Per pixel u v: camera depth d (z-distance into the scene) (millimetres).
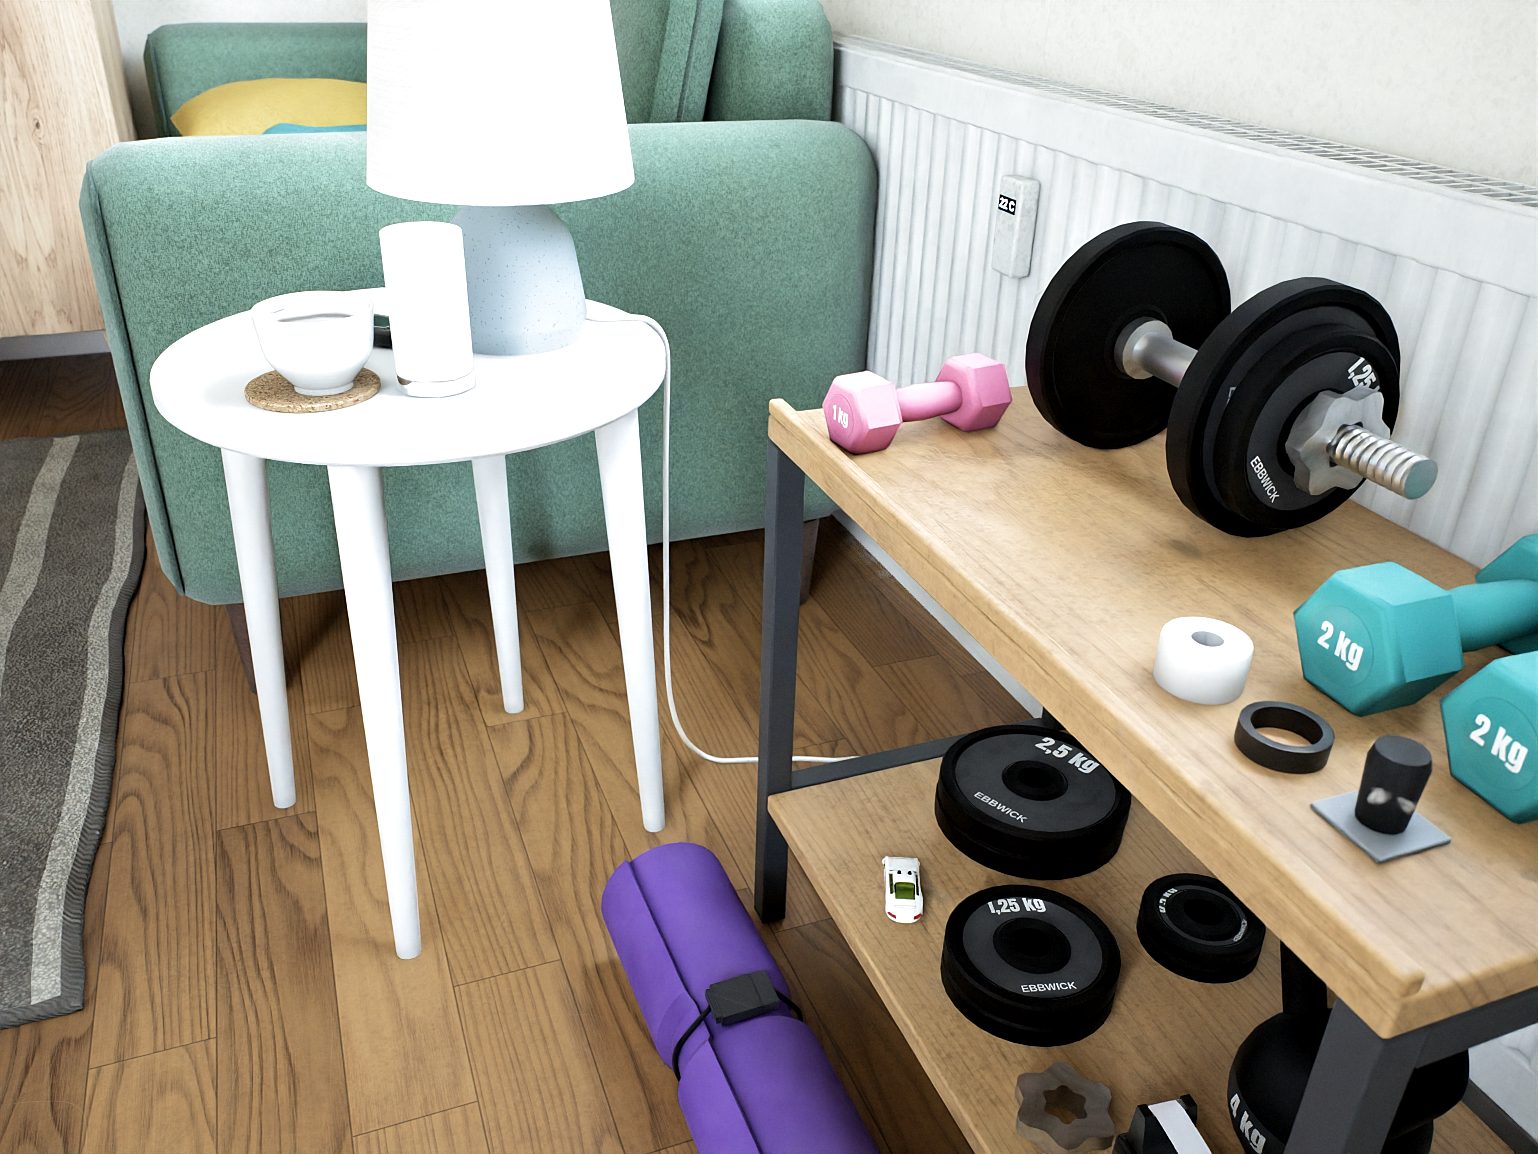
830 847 1035
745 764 1386
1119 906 983
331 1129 961
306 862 1226
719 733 1437
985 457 887
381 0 924
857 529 1883
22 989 1063
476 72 915
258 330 910
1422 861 515
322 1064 1014
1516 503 752
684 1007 957
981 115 1234
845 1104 881
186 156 1175
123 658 1531
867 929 952
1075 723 615
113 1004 1063
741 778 1364
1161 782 558
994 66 1321
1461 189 766
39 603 1639
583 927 1158
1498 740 536
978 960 882
